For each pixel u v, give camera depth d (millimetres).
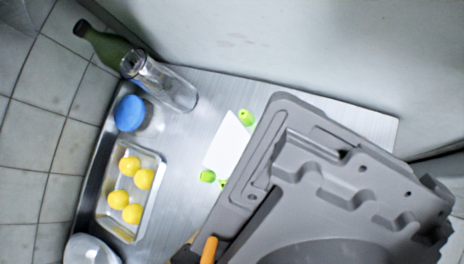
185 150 534
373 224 54
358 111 413
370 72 299
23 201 410
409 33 188
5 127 345
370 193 54
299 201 57
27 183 415
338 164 57
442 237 50
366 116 405
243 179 82
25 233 421
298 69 393
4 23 283
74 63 455
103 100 565
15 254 394
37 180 439
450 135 335
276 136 69
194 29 386
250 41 362
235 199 87
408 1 152
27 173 412
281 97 66
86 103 519
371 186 56
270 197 68
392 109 372
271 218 62
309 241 62
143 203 542
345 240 58
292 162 59
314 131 67
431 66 212
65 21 398
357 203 55
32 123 401
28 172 414
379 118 394
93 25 464
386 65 263
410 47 206
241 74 526
